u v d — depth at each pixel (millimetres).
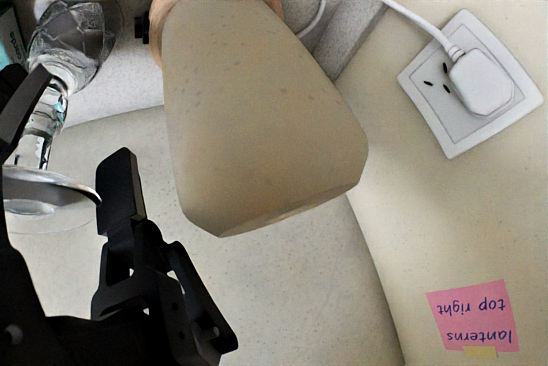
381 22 130
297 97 56
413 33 110
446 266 126
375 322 181
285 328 156
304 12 154
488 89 61
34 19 51
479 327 87
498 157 80
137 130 187
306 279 182
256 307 157
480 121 84
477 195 99
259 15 76
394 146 163
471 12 63
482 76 62
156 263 56
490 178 88
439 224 132
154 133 193
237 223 61
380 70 152
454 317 113
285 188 54
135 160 77
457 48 72
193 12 77
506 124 67
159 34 107
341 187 69
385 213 188
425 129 130
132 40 119
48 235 113
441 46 91
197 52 66
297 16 157
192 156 58
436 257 136
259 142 50
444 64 96
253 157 50
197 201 59
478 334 86
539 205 55
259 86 56
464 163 106
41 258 102
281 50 65
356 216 230
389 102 155
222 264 165
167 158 187
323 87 64
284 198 56
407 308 167
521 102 54
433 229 138
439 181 128
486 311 84
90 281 117
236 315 149
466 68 69
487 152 87
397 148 160
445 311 123
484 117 75
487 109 66
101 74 130
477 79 65
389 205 181
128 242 57
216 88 58
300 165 52
